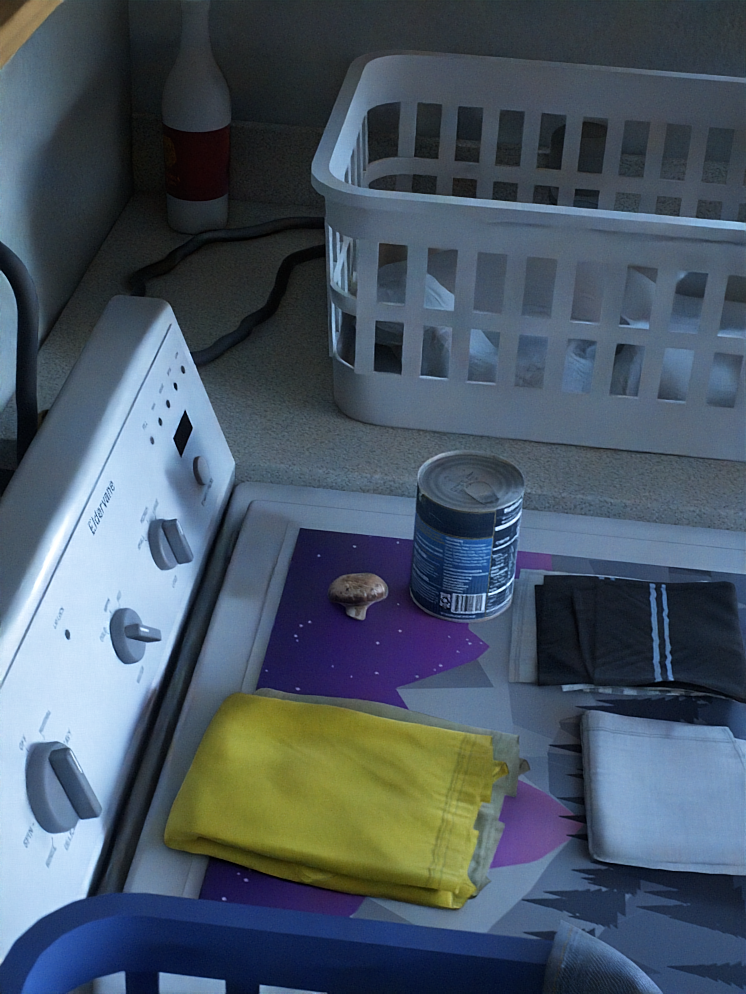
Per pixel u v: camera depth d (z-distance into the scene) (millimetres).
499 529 1345
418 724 1245
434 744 1234
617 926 1123
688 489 1619
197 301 1900
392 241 1561
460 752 1231
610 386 1664
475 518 1332
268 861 1146
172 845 1157
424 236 1554
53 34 1735
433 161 1902
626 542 1501
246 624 1380
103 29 1929
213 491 1507
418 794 1194
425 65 1849
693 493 1614
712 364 1693
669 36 1973
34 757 1088
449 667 1341
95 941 886
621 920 1128
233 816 1159
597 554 1481
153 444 1392
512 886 1149
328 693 1309
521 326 1598
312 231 2066
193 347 1811
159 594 1345
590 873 1162
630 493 1609
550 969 865
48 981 871
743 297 1939
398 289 1720
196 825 1149
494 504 1337
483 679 1331
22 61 1642
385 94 1858
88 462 1276
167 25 2039
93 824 1159
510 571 1386
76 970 887
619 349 1736
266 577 1435
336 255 1669
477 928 1117
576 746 1270
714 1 1945
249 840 1143
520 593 1422
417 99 1869
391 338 1773
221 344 1791
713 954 1106
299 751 1220
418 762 1219
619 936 1116
